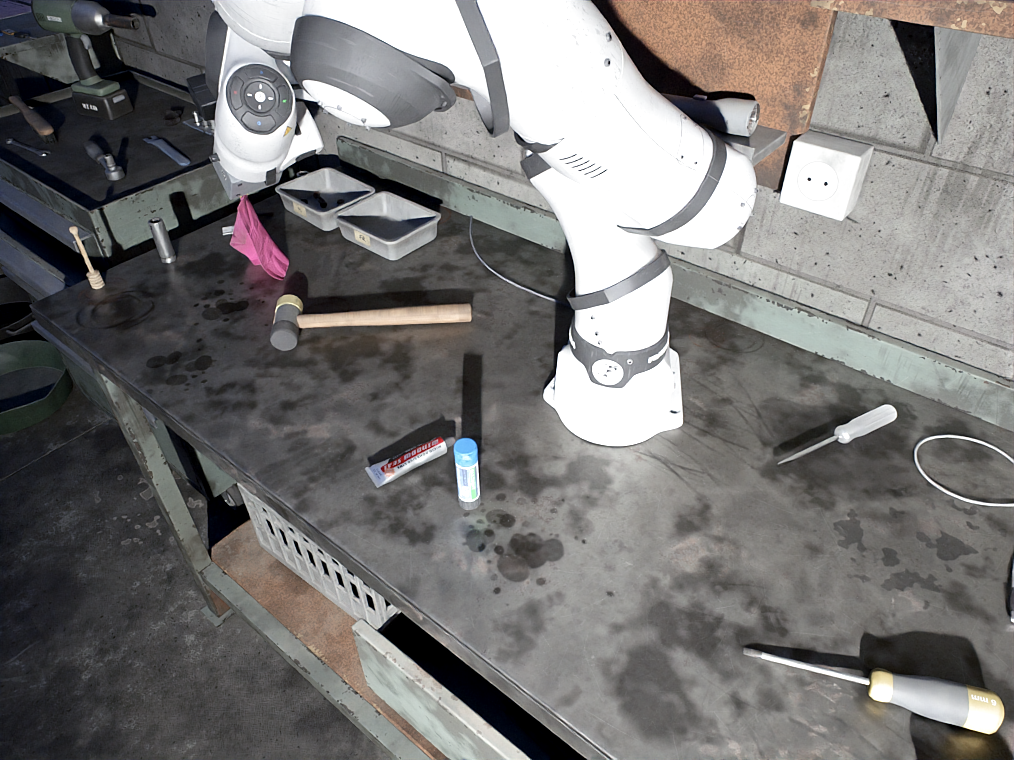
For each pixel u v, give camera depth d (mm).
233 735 1583
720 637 747
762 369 1061
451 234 1369
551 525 858
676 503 879
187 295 1232
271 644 1562
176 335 1149
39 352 2509
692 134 690
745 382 1041
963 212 884
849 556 818
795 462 925
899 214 932
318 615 1584
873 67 865
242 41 813
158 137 1662
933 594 780
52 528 2014
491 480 911
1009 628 749
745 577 800
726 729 678
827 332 1055
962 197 876
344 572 1463
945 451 934
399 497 894
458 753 763
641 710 693
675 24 972
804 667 713
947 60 704
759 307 1106
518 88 549
